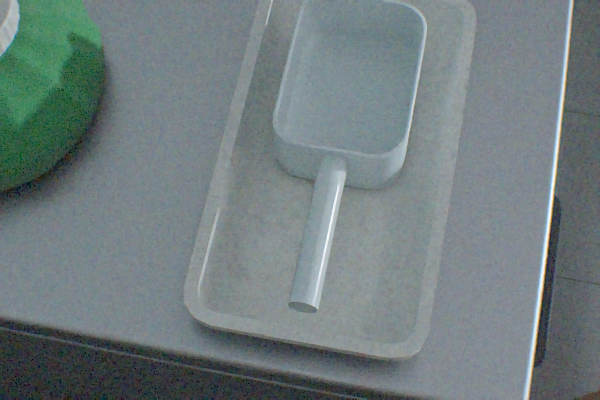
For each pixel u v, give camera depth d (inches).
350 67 29.99
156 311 27.45
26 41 27.57
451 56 29.90
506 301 27.35
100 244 28.25
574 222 69.19
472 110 29.67
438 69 30.02
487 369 26.63
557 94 29.83
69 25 28.60
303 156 27.39
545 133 29.33
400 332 26.74
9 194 28.91
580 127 72.06
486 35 30.68
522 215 28.33
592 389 64.58
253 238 28.06
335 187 26.55
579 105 72.77
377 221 28.18
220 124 29.65
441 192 27.57
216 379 28.36
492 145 29.21
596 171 70.67
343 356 26.86
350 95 29.62
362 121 29.28
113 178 29.04
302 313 27.18
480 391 26.40
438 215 27.31
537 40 30.58
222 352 26.97
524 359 26.71
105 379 30.87
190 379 28.90
